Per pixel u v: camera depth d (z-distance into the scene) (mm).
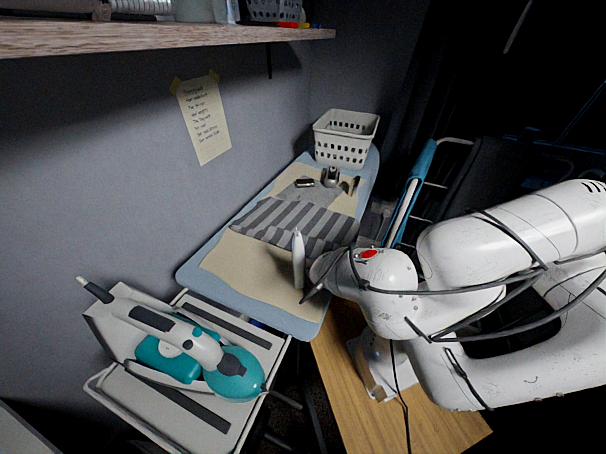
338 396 486
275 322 447
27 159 336
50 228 383
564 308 224
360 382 507
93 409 558
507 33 734
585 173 743
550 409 1086
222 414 351
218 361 326
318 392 1094
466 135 944
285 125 1053
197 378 352
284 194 776
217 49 588
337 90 1144
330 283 312
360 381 509
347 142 863
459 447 435
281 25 531
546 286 274
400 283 242
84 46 205
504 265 228
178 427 337
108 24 216
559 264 249
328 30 679
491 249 226
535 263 230
